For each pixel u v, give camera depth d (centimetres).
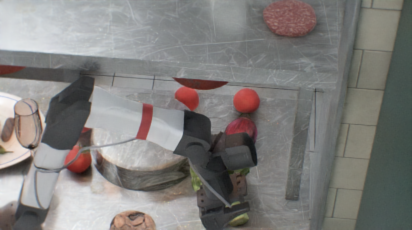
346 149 211.3
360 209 218.6
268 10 193.2
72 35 189.2
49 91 252.4
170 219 226.1
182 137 192.8
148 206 228.5
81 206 227.9
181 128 193.1
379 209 190.0
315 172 317.0
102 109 188.9
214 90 382.2
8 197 229.1
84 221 225.1
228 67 185.0
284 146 242.0
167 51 186.9
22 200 207.8
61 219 225.3
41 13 193.2
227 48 187.9
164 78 385.9
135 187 230.6
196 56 186.2
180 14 194.1
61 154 197.6
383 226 183.3
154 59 185.3
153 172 227.7
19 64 188.6
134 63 186.1
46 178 203.6
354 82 197.6
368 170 210.3
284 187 233.3
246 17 194.0
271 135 244.3
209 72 186.3
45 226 223.8
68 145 193.3
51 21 191.7
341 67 200.1
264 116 248.6
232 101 251.8
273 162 238.4
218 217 207.5
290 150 222.1
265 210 228.6
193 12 194.6
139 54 186.1
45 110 247.9
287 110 250.2
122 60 185.8
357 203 223.4
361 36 189.2
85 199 229.3
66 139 192.1
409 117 164.1
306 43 189.4
